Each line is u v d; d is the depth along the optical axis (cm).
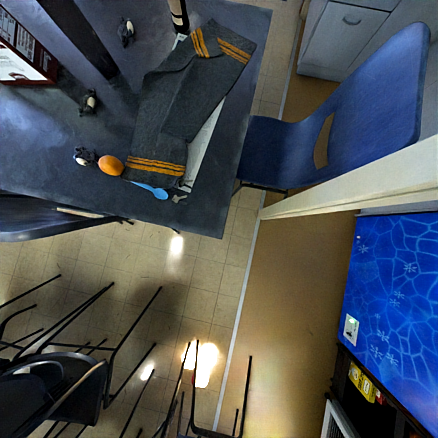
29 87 40.0
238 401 102.8
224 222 37.2
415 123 29.9
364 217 98.9
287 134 69.1
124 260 109.8
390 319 72.8
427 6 72.8
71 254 110.3
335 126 50.9
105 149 38.6
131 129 39.0
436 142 16.8
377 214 93.7
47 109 39.5
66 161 38.5
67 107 39.5
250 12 41.0
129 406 103.0
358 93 43.7
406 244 73.1
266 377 103.7
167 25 40.9
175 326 106.4
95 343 106.0
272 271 108.5
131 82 39.9
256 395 102.9
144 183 36.5
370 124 39.2
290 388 103.1
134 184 38.0
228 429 101.6
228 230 110.7
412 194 19.6
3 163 38.6
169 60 38.2
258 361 104.4
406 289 69.3
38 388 46.7
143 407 102.9
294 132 68.1
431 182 16.7
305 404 102.3
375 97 39.3
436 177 16.2
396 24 80.4
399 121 32.8
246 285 108.0
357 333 86.8
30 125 39.2
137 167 37.8
